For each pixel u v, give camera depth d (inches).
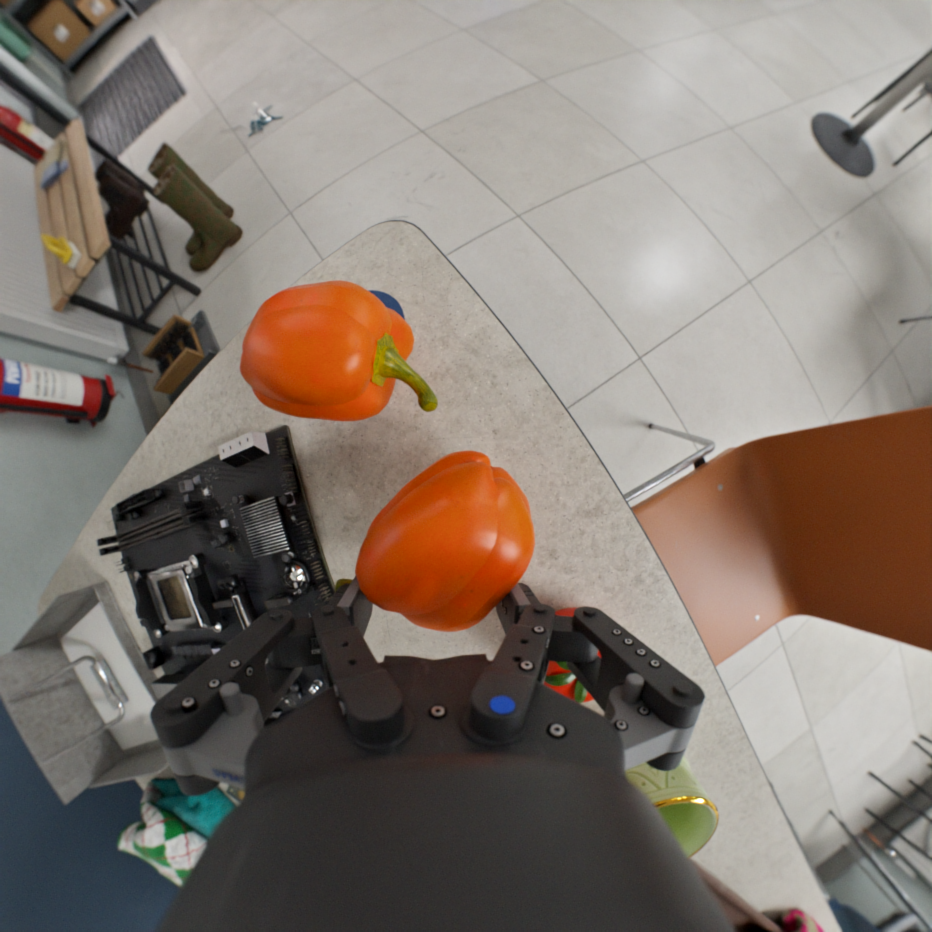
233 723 2.09
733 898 6.18
